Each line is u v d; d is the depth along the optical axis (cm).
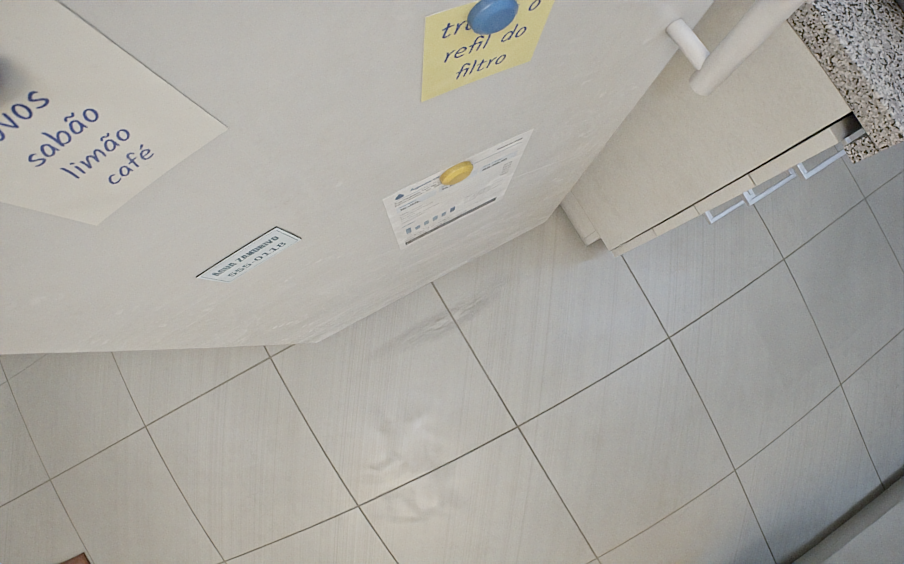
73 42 10.3
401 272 74.2
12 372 112.2
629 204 81.9
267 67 16.5
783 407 111.1
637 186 75.5
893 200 117.2
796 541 106.9
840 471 108.9
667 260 115.2
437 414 111.6
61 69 10.8
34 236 16.6
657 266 115.0
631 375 112.3
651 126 61.7
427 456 110.5
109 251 21.8
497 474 110.1
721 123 47.8
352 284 63.8
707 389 111.8
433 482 109.9
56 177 14.5
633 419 111.2
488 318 113.8
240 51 14.8
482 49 23.2
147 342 39.0
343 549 108.0
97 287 24.3
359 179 32.1
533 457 110.4
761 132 42.5
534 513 109.0
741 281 114.6
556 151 51.2
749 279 114.7
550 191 72.5
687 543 107.6
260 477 109.9
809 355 112.5
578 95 36.9
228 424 111.2
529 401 111.8
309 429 111.2
